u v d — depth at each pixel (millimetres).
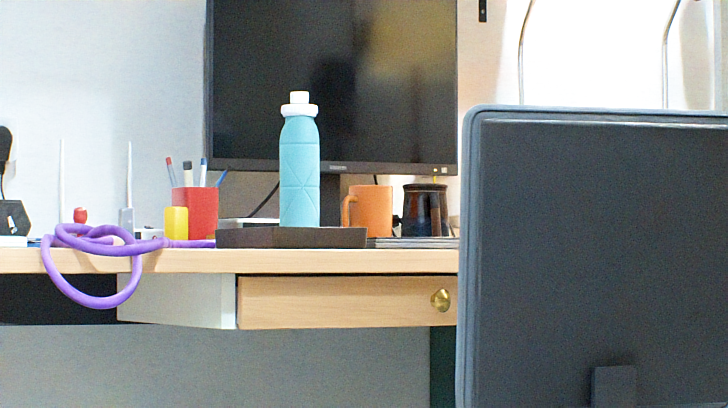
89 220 3305
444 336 3556
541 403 2276
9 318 3140
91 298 2436
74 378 3283
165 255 2580
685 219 2316
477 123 2245
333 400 3537
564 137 2262
